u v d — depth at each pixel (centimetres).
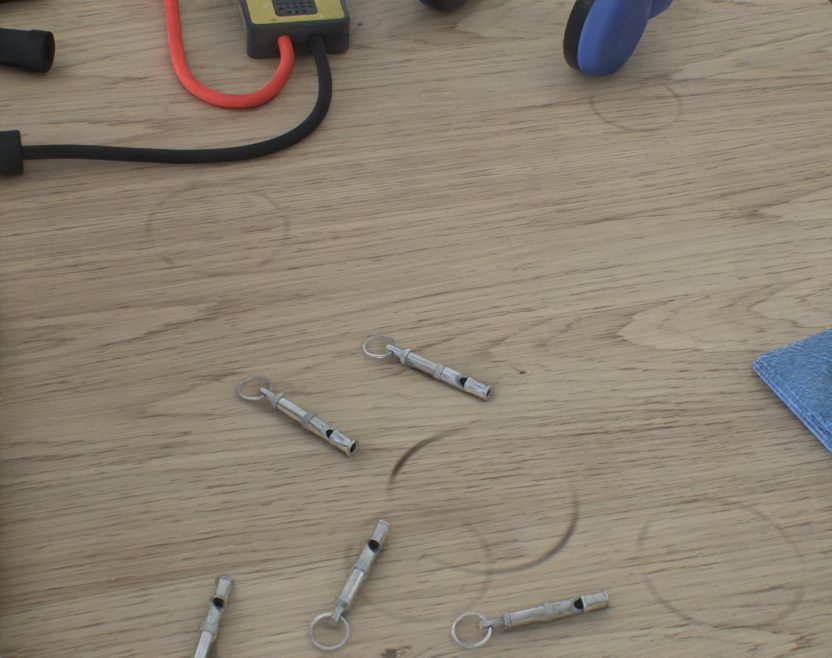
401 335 102.2
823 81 123.5
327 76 117.5
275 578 88.8
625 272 107.5
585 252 108.6
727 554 91.8
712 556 91.6
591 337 103.1
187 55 121.0
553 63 123.1
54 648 84.9
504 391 99.4
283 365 99.8
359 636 86.5
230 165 112.6
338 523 91.6
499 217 110.5
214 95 116.4
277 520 91.5
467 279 106.1
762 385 101.1
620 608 88.8
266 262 106.1
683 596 89.6
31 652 84.7
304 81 119.7
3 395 96.8
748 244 110.1
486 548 91.1
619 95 120.8
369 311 103.5
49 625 85.9
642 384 100.5
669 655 86.9
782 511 94.2
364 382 99.2
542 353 101.9
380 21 125.5
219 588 87.0
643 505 93.9
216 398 97.6
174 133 114.6
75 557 89.0
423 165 113.9
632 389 100.2
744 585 90.4
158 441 95.0
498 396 99.1
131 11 124.4
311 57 121.8
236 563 89.3
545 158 115.2
